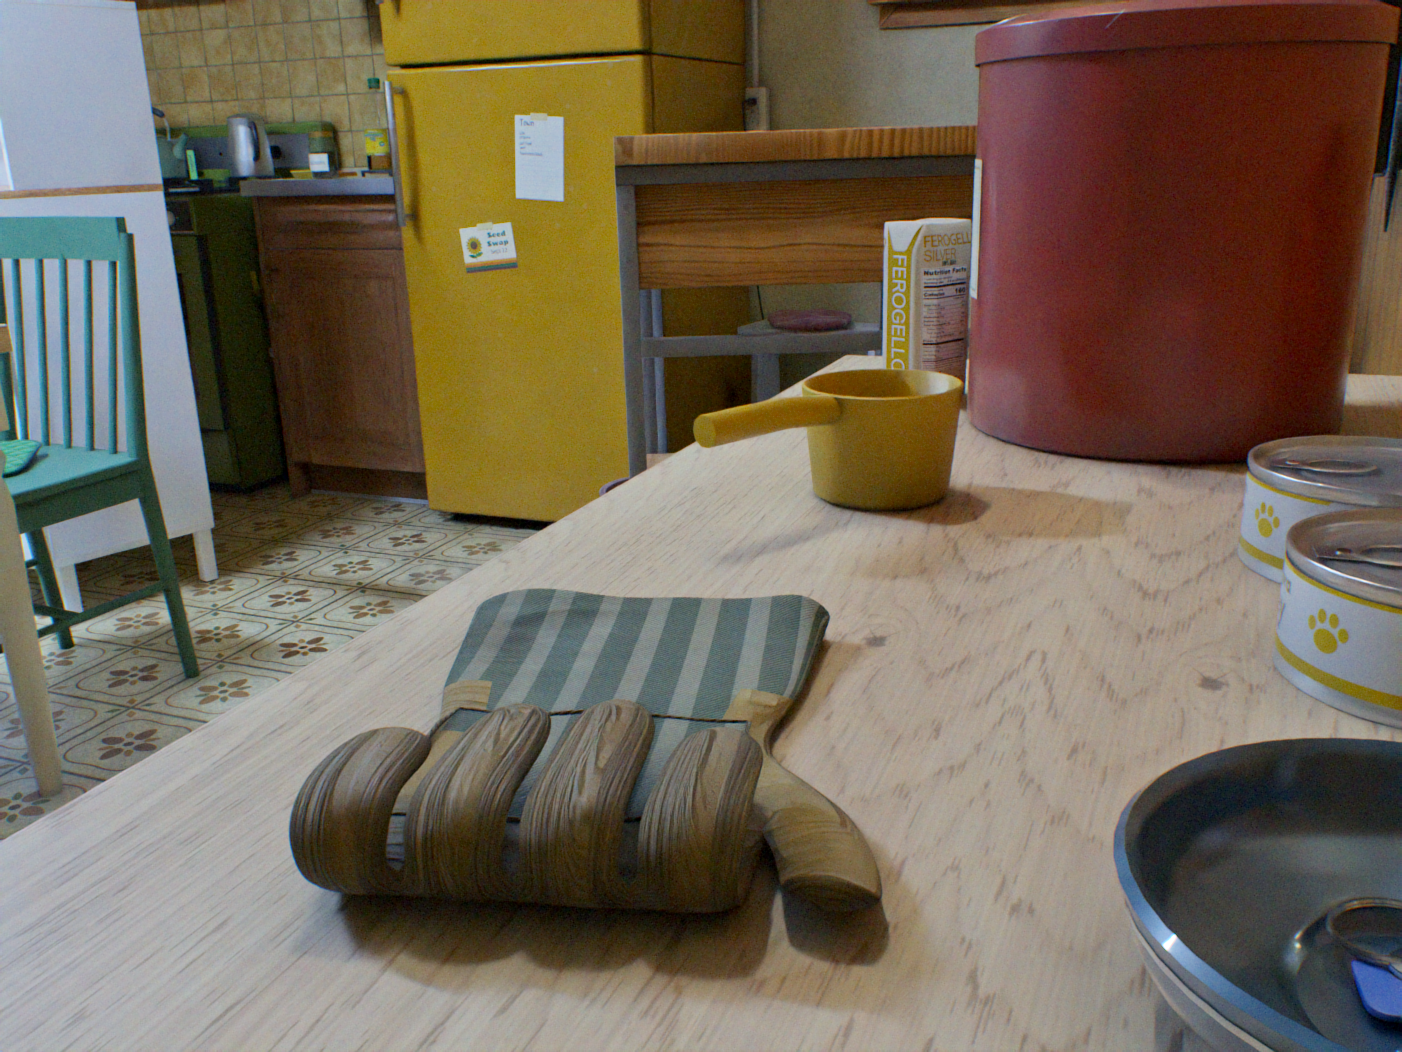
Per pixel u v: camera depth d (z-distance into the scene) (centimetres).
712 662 35.9
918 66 320.2
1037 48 56.8
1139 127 54.8
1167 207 55.3
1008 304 61.6
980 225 63.7
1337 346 59.1
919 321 71.6
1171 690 35.1
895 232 71.6
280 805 30.4
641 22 275.3
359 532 332.9
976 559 46.5
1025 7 305.1
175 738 217.8
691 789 25.0
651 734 28.3
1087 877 26.5
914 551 47.6
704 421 47.1
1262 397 57.6
